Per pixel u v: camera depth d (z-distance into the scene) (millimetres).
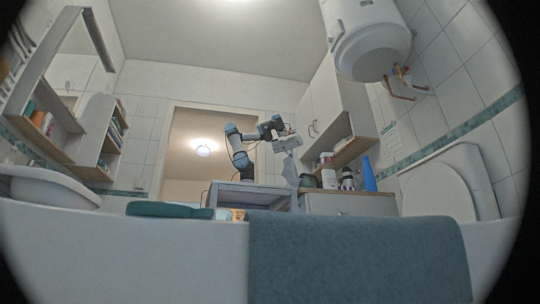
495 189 807
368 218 434
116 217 352
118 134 1968
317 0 1995
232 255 360
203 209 393
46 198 950
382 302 354
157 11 2083
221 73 2747
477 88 915
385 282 370
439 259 406
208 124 3853
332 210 1261
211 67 2738
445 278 390
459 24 995
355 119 1607
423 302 363
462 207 796
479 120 903
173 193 6150
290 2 2022
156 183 2052
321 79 2021
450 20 1047
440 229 435
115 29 2212
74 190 1065
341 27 1248
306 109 2307
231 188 1187
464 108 979
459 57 1008
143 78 2510
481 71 892
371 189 1410
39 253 294
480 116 899
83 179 1881
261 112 2608
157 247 343
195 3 2027
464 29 969
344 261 373
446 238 427
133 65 2561
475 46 916
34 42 1011
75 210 343
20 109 1005
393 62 1242
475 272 417
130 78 2478
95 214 346
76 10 1353
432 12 1163
